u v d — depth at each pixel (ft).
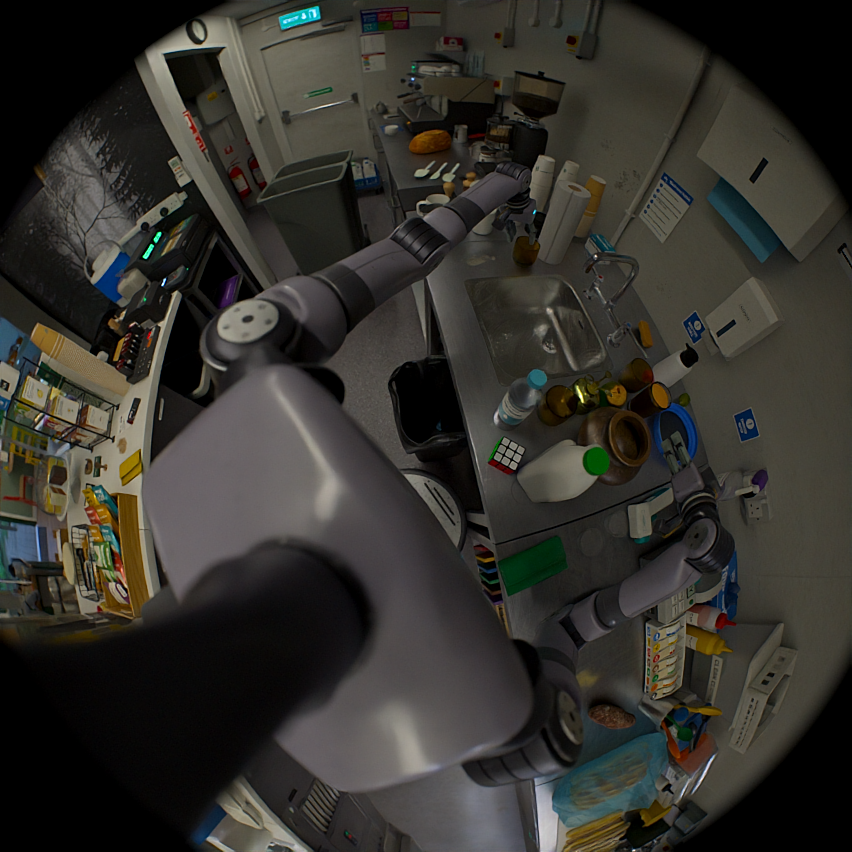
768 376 1.149
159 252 2.358
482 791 2.897
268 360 0.613
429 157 3.316
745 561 1.422
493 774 0.360
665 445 1.358
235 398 0.449
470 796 2.842
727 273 1.256
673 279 1.927
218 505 0.398
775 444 1.156
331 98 4.156
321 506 0.401
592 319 2.351
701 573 0.790
